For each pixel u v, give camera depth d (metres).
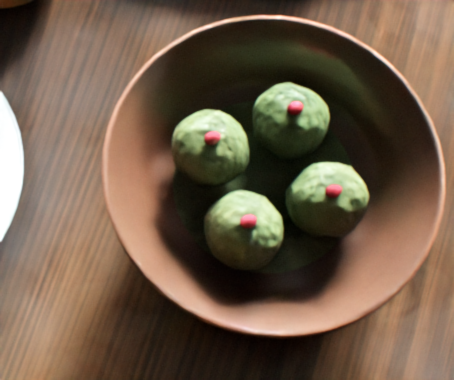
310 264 0.526
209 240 0.514
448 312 0.529
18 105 0.589
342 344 0.529
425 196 0.509
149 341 0.539
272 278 0.525
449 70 0.570
